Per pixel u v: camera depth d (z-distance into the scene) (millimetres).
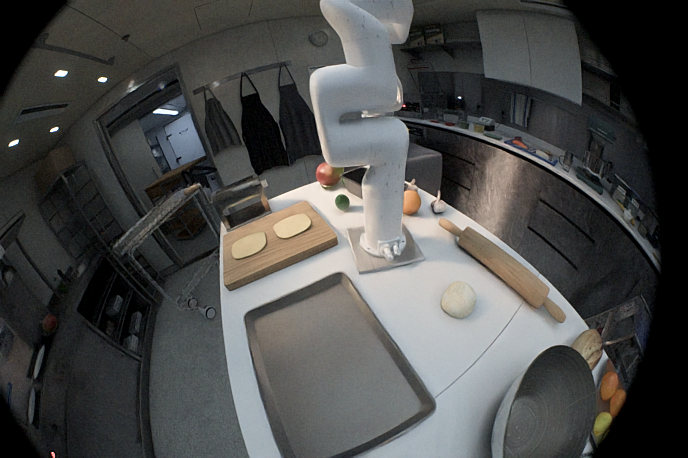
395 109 498
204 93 1195
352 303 407
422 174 1342
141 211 1540
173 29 544
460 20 662
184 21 520
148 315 1436
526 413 114
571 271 545
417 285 400
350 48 208
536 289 234
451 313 315
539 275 290
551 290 246
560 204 570
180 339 1332
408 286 405
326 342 354
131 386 802
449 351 275
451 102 1530
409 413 218
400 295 394
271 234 610
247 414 263
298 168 1991
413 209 548
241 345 379
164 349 1263
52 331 348
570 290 553
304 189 876
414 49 1321
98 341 716
